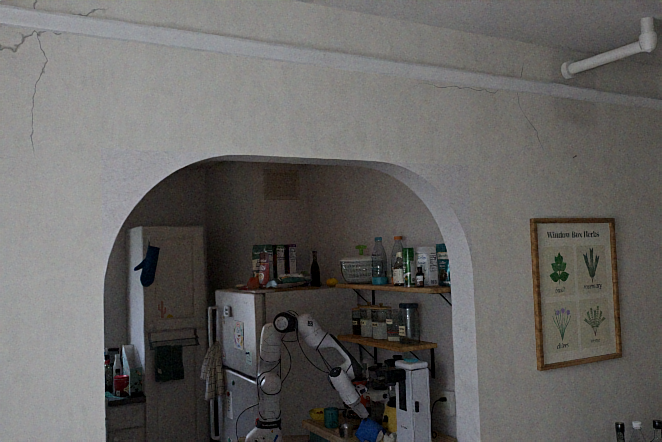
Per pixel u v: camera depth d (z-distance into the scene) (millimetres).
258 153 1811
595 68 2544
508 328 2233
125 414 4410
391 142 2038
